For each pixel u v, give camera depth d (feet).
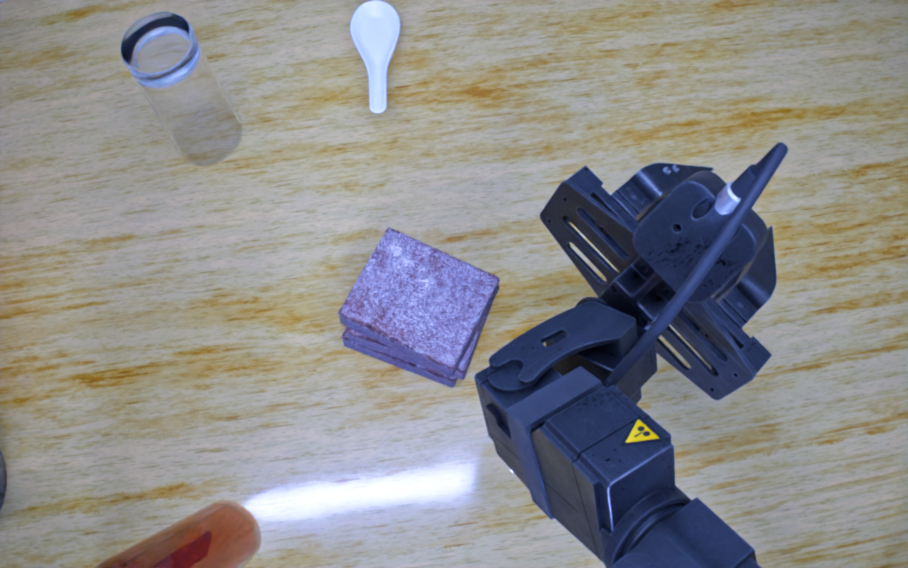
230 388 2.123
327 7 2.523
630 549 1.076
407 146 2.353
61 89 2.442
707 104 2.390
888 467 2.027
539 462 1.205
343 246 2.252
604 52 2.454
